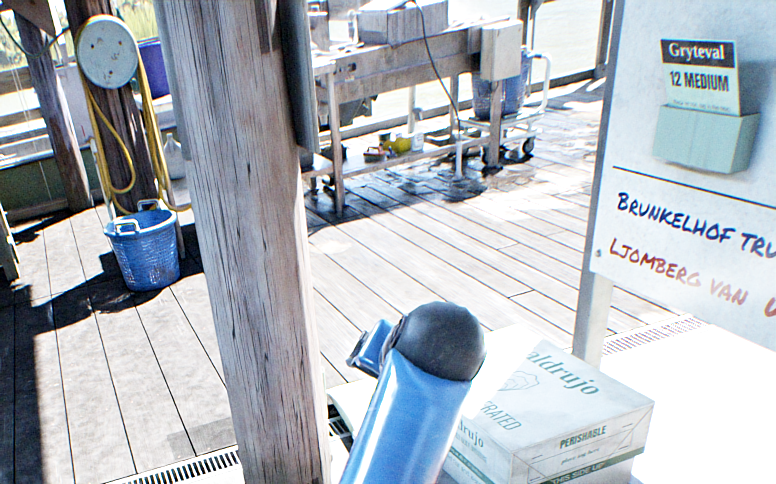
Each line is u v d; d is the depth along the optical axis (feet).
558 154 16.688
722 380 8.316
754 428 7.523
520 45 14.832
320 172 15.123
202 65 4.713
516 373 3.123
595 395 2.882
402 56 15.142
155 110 13.640
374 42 15.502
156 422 9.853
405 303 11.553
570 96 21.236
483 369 3.199
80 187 20.050
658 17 2.658
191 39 4.631
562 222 13.200
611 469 2.946
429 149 16.298
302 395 6.236
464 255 12.748
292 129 5.256
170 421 9.807
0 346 13.137
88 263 16.288
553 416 2.817
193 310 12.901
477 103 16.761
